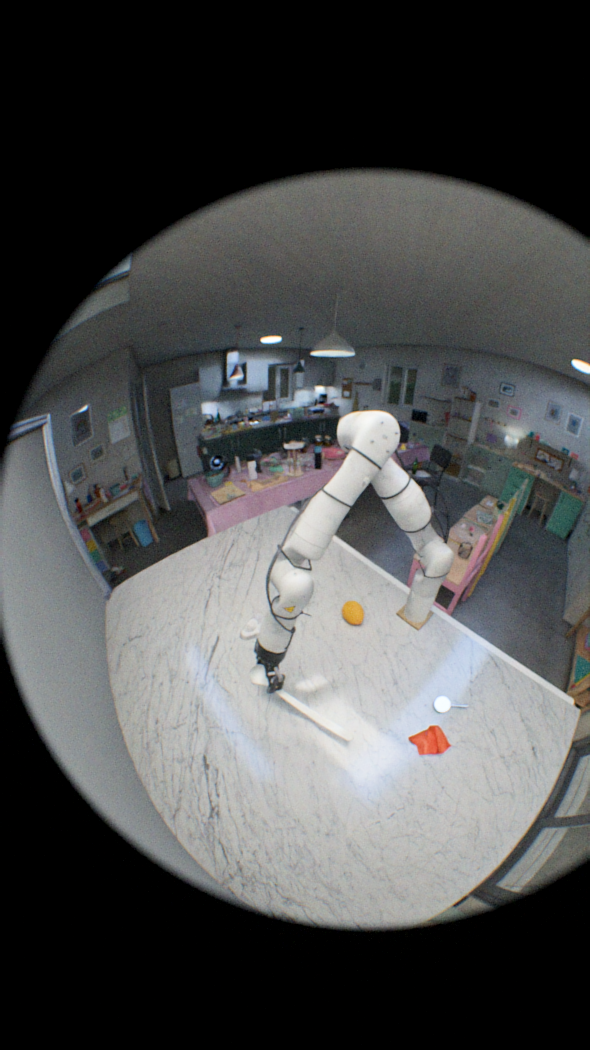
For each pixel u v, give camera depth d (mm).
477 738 508
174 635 660
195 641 667
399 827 298
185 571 920
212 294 822
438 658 739
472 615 1783
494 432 3479
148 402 2425
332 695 616
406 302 1512
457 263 617
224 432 2583
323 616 844
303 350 4426
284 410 4585
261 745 456
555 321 850
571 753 747
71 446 877
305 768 427
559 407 2450
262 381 3984
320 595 921
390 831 288
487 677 675
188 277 408
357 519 2765
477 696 622
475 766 435
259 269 682
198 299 801
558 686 1215
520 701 589
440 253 546
